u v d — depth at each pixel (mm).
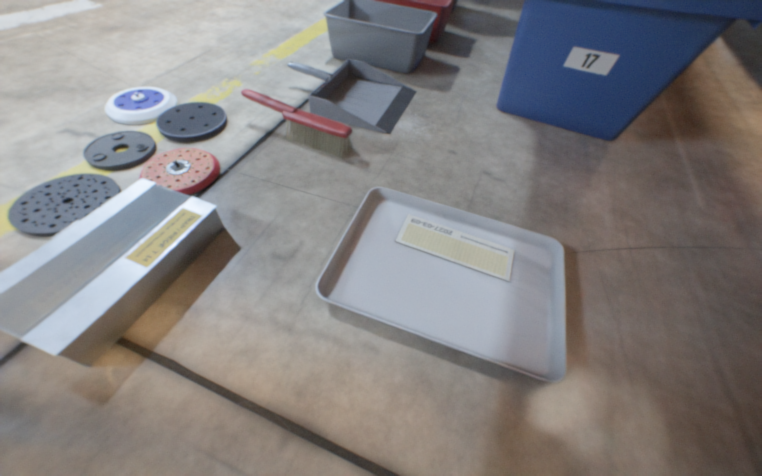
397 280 500
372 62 970
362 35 915
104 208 488
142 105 731
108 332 402
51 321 376
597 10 624
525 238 562
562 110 785
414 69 969
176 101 772
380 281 497
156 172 606
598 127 779
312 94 767
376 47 929
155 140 687
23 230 506
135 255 438
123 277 417
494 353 436
